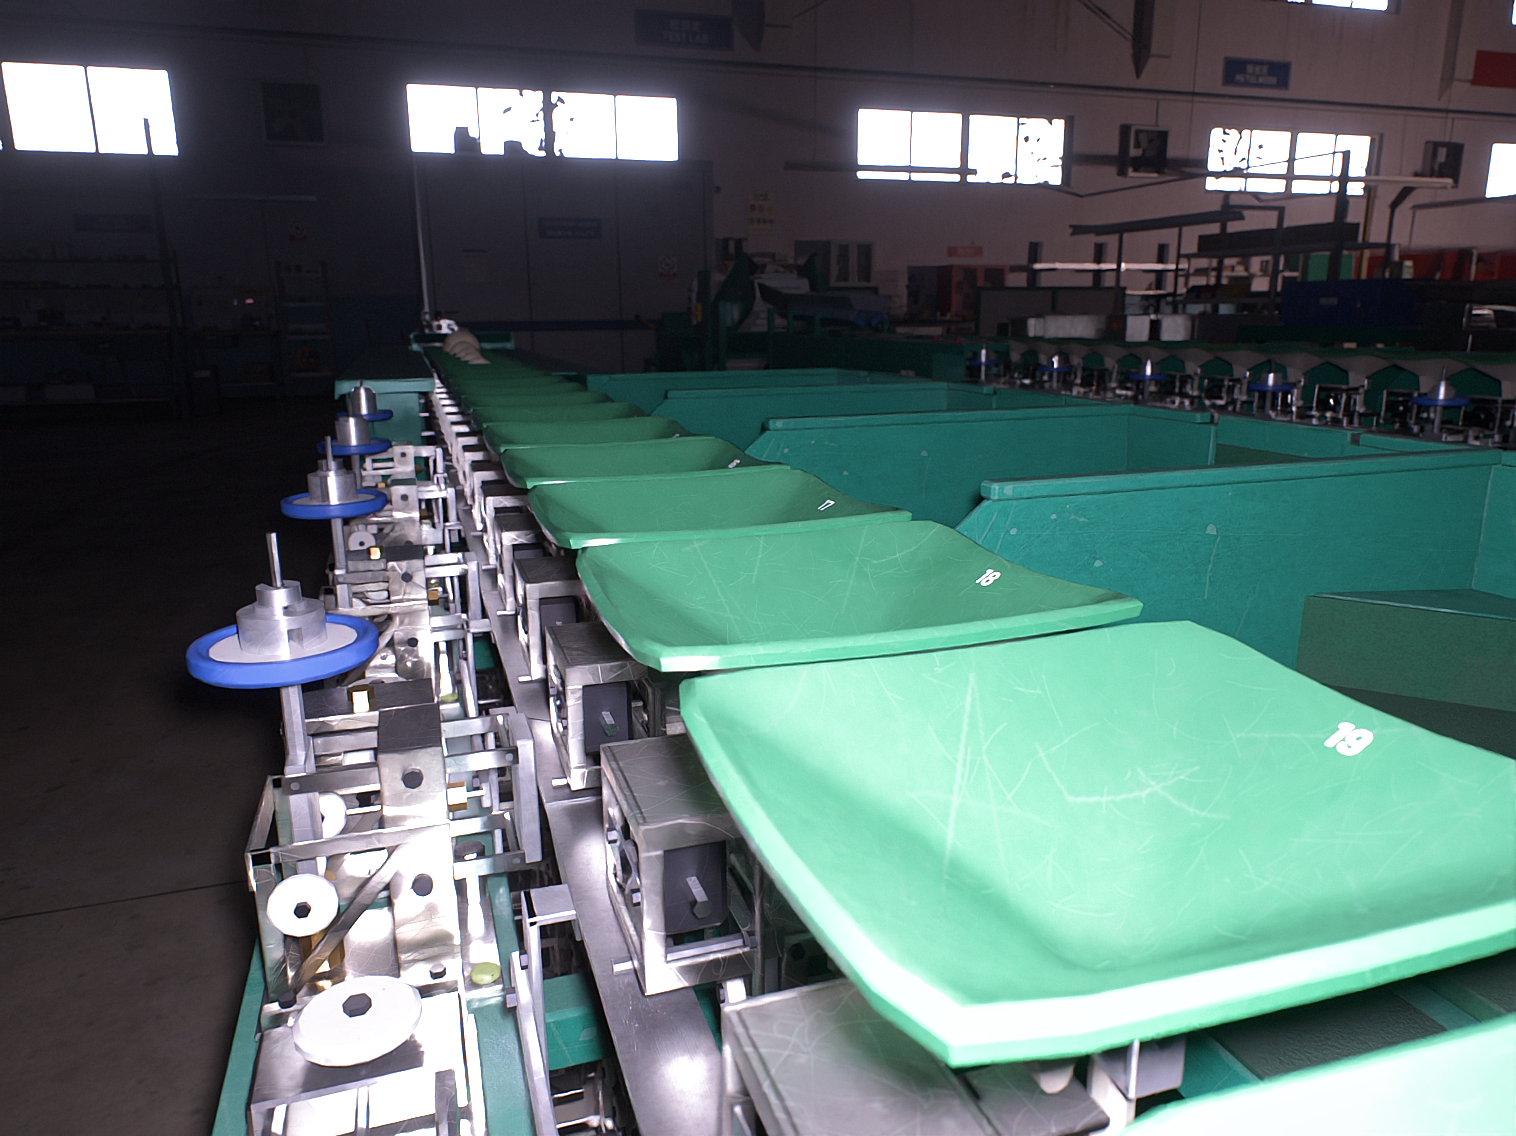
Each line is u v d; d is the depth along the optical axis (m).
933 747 0.271
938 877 0.231
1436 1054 0.134
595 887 0.448
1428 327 4.963
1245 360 2.458
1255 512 0.738
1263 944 0.195
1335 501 0.759
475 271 10.056
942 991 0.146
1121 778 0.275
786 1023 0.245
